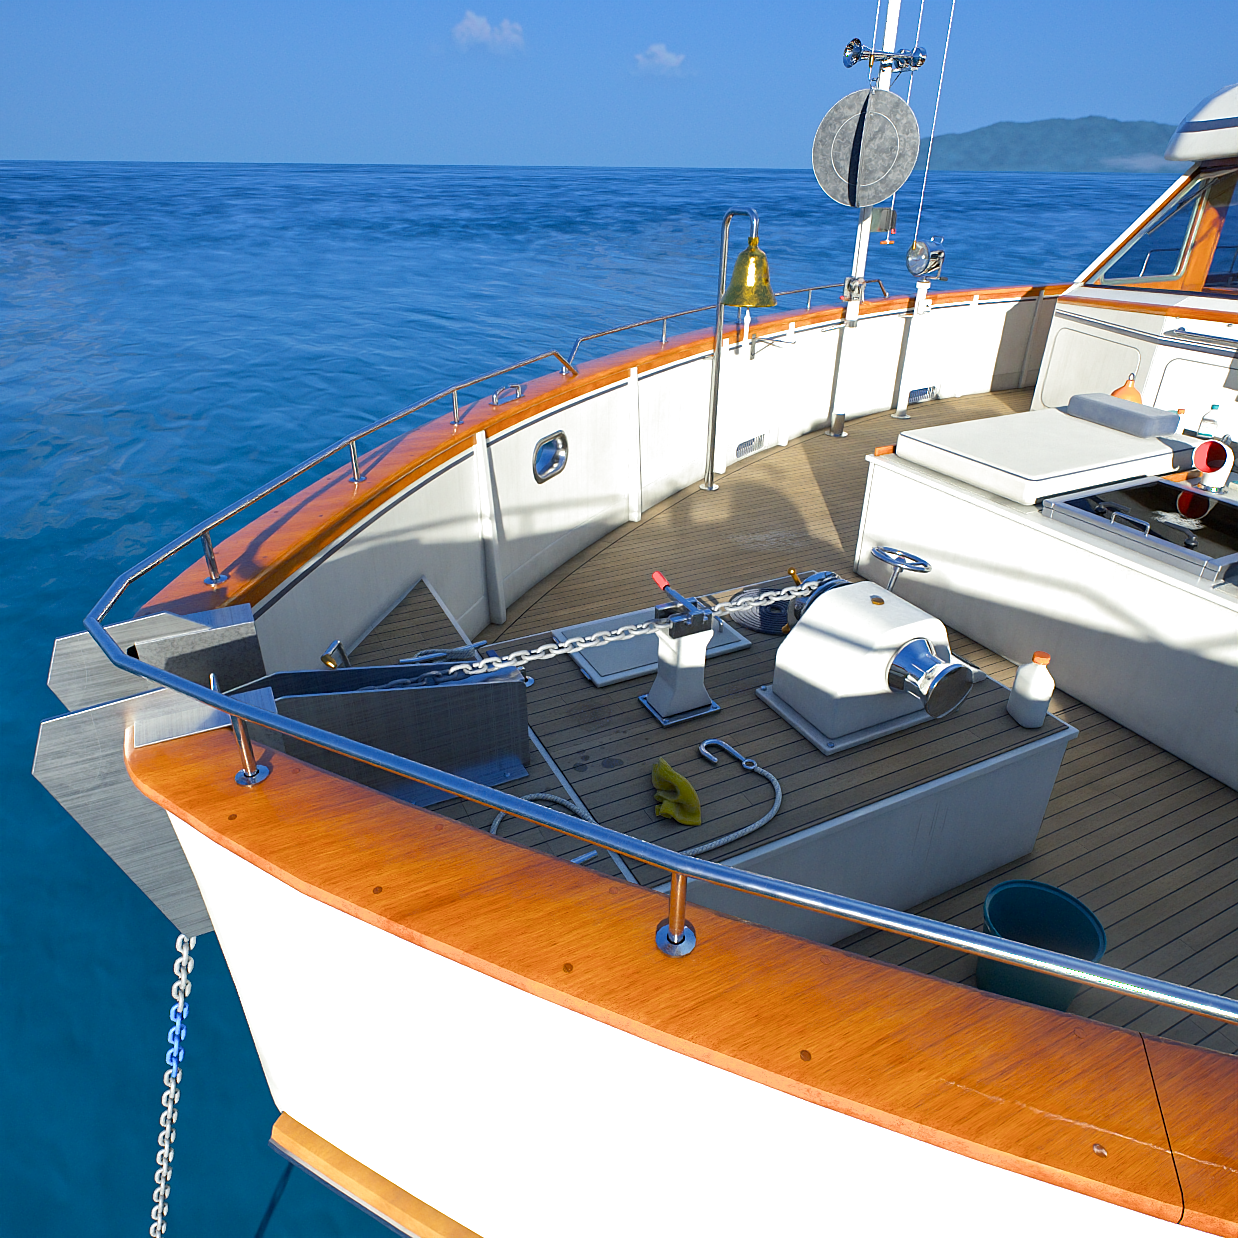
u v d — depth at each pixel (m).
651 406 4.611
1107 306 5.707
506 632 3.573
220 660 1.809
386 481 2.656
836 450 5.932
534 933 1.084
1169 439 3.692
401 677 1.921
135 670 1.375
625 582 4.014
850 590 2.247
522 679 1.959
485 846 1.222
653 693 2.276
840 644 2.126
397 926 1.102
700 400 5.069
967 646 3.507
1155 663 2.846
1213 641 2.660
